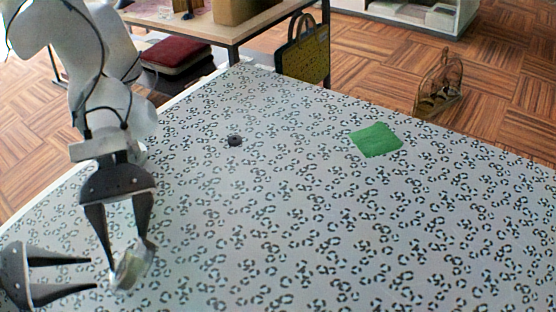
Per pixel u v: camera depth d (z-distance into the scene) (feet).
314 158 3.169
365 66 9.120
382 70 8.953
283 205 2.815
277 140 3.362
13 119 8.481
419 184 2.888
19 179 6.775
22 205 6.233
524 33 10.541
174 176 3.094
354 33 10.507
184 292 2.308
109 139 1.865
